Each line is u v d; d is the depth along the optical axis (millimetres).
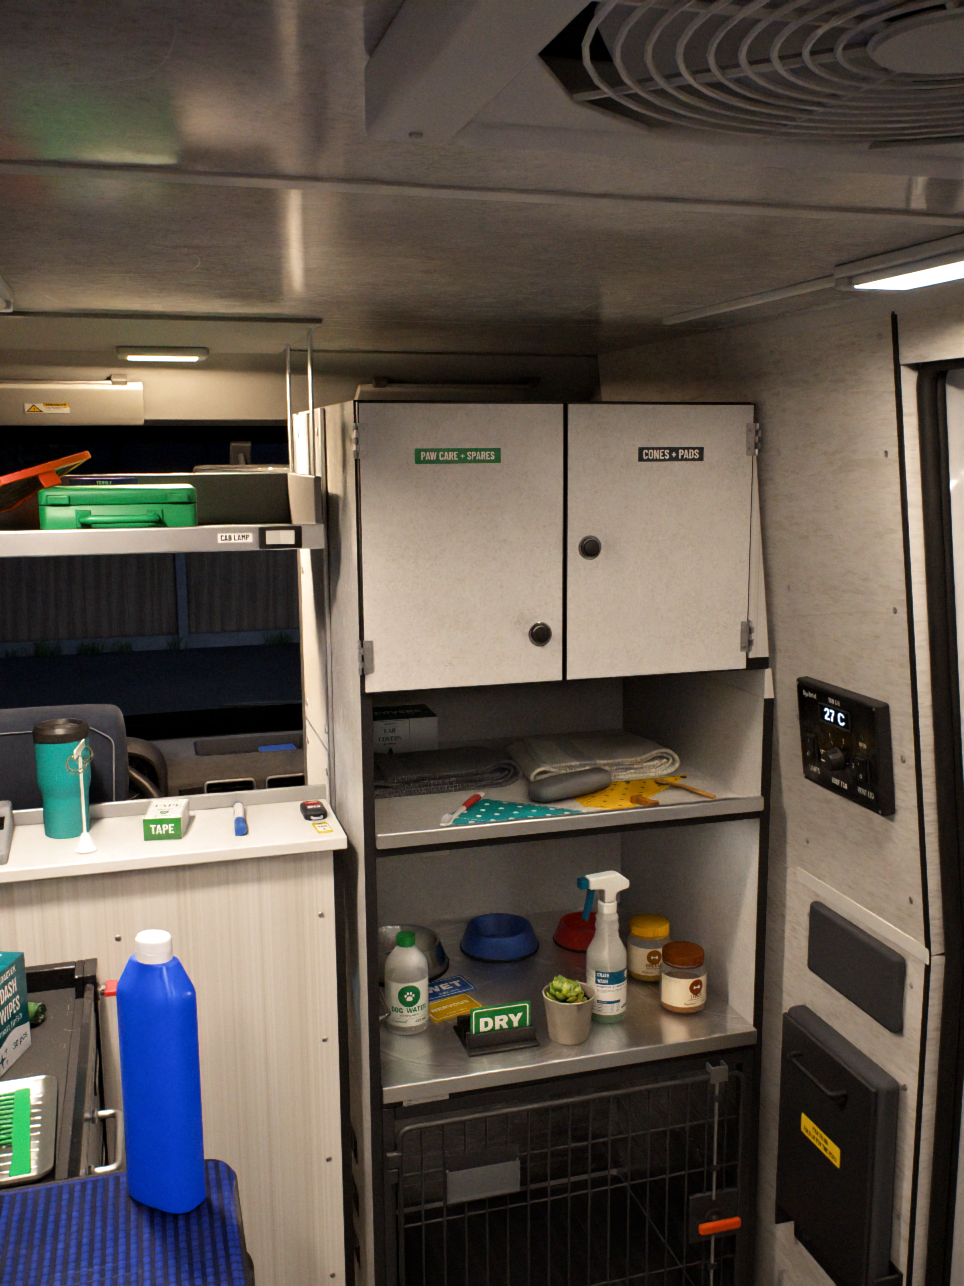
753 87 589
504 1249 2458
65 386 2296
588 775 2031
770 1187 2150
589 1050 1972
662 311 1673
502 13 420
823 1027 1890
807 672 1855
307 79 617
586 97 535
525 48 457
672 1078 2390
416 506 1724
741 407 1845
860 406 1600
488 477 1747
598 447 1789
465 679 1787
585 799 2029
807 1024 1911
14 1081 1436
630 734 2492
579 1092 2659
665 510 1836
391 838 1796
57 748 1794
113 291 1430
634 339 2102
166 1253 1048
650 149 613
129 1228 1082
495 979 2238
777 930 2077
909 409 1520
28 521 2017
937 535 1530
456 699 2431
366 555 1714
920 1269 1754
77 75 608
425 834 1811
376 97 560
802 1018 1928
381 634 1739
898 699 1633
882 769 1667
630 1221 2544
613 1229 2519
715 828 2151
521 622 1798
